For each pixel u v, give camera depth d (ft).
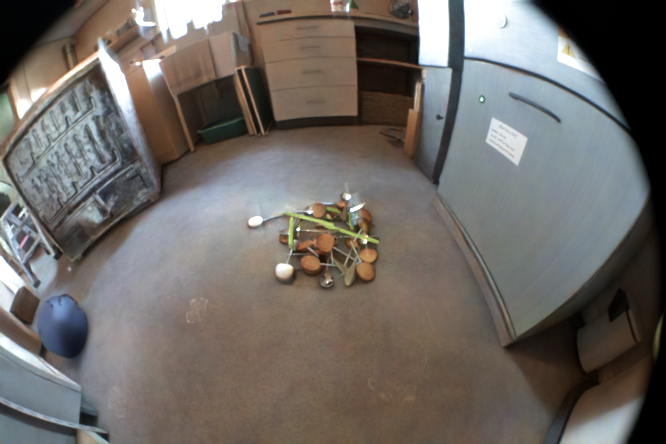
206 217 2.326
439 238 1.764
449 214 1.818
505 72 0.391
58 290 2.134
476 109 0.886
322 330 1.397
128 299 1.743
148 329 1.517
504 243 1.058
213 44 2.050
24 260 1.896
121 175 2.237
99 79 0.872
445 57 0.918
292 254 1.776
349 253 1.719
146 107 2.717
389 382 1.143
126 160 2.154
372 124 4.153
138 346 1.425
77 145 1.323
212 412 1.123
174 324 1.526
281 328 1.435
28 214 1.705
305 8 2.120
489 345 1.129
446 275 1.523
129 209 2.712
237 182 2.749
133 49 1.897
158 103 2.792
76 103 0.848
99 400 1.104
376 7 1.843
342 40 2.186
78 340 1.342
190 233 2.190
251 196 2.451
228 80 4.006
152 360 1.349
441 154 1.844
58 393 0.666
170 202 2.784
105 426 0.966
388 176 2.474
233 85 4.180
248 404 1.151
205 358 1.346
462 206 1.523
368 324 1.382
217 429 1.056
